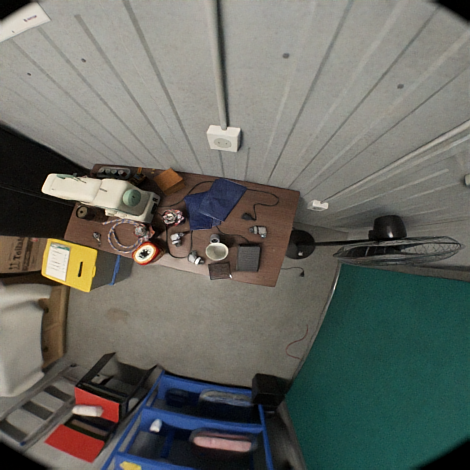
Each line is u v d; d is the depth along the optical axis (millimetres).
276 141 432
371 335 784
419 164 342
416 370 441
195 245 730
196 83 267
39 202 684
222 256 670
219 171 721
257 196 755
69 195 477
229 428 780
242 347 1361
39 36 115
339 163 464
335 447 453
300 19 114
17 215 585
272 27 134
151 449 616
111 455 380
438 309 499
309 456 514
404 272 743
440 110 181
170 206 742
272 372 1317
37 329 984
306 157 479
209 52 190
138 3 98
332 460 395
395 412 383
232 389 1213
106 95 304
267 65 205
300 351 1346
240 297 1426
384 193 573
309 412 819
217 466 555
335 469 336
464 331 360
